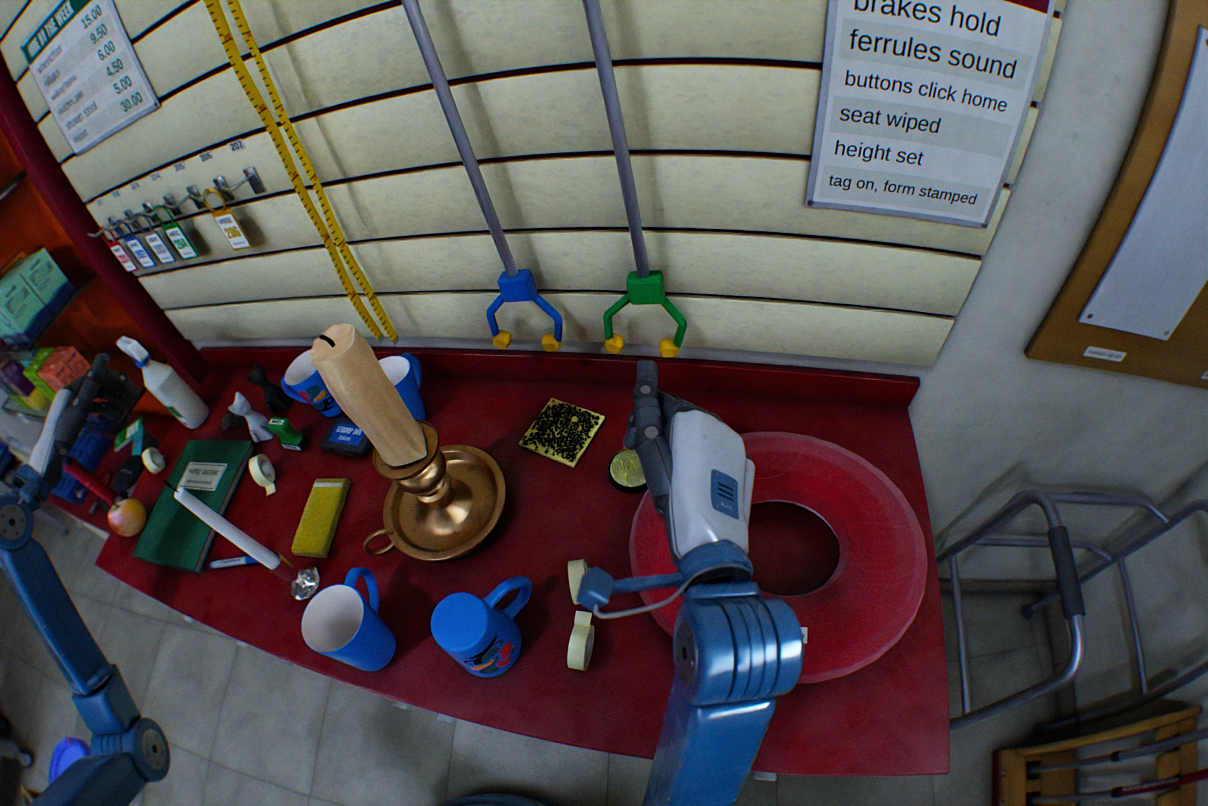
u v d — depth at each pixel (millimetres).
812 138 443
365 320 741
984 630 1216
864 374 710
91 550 1793
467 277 691
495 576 657
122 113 487
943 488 914
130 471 959
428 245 654
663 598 553
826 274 573
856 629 489
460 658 514
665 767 384
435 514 688
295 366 833
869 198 475
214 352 987
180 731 1278
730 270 601
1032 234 462
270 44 434
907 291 560
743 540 420
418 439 575
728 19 368
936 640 520
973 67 330
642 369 506
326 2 388
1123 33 239
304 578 663
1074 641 513
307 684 1383
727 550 387
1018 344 594
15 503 417
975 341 614
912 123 396
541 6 386
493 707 552
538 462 761
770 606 343
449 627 511
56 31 349
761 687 317
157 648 1476
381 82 466
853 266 554
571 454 750
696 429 449
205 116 504
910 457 680
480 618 514
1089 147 352
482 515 697
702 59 412
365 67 451
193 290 810
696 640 327
